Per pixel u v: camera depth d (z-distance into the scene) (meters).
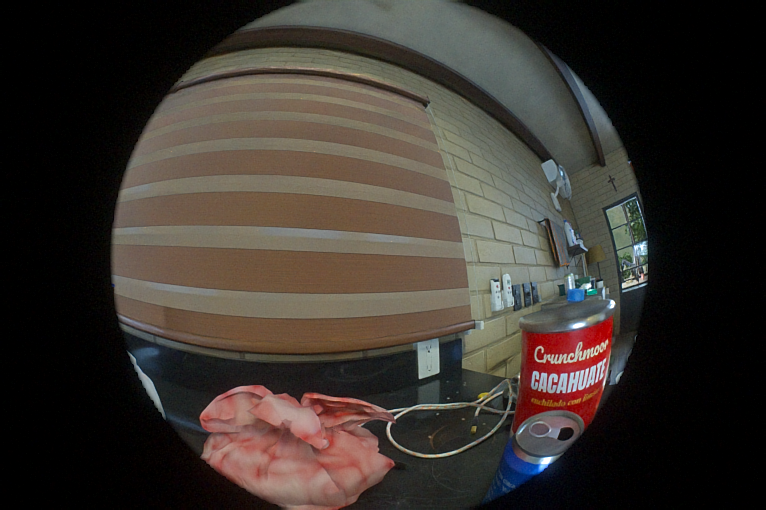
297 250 0.390
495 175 0.924
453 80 1.015
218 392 0.254
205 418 0.080
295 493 0.055
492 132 1.169
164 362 0.201
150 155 0.231
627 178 0.885
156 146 0.243
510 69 0.819
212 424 0.084
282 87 0.481
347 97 0.575
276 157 0.417
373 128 0.568
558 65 0.441
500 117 1.435
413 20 0.572
